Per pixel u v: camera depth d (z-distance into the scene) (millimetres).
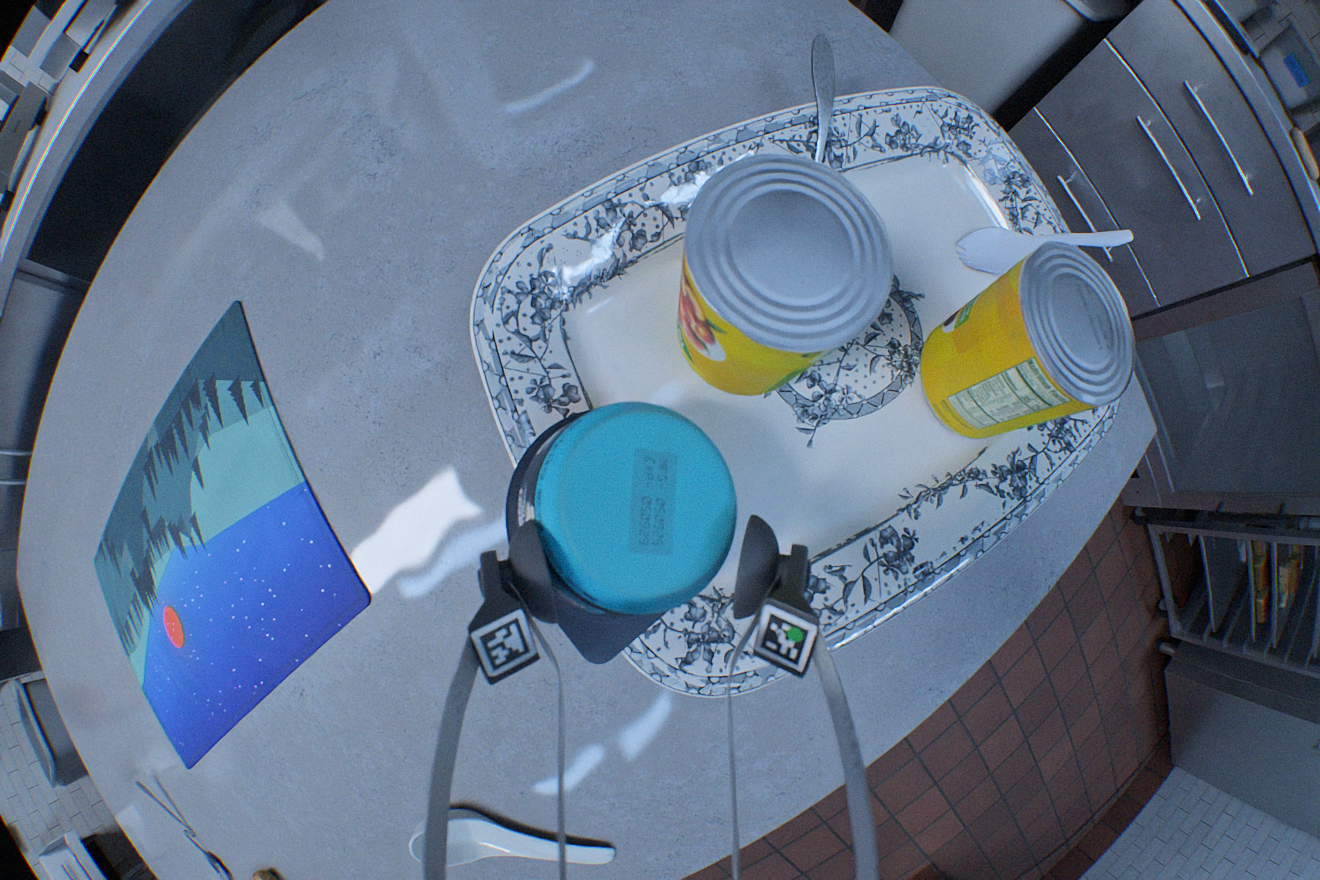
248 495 234
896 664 249
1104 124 482
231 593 229
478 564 243
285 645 229
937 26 658
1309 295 232
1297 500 358
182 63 381
